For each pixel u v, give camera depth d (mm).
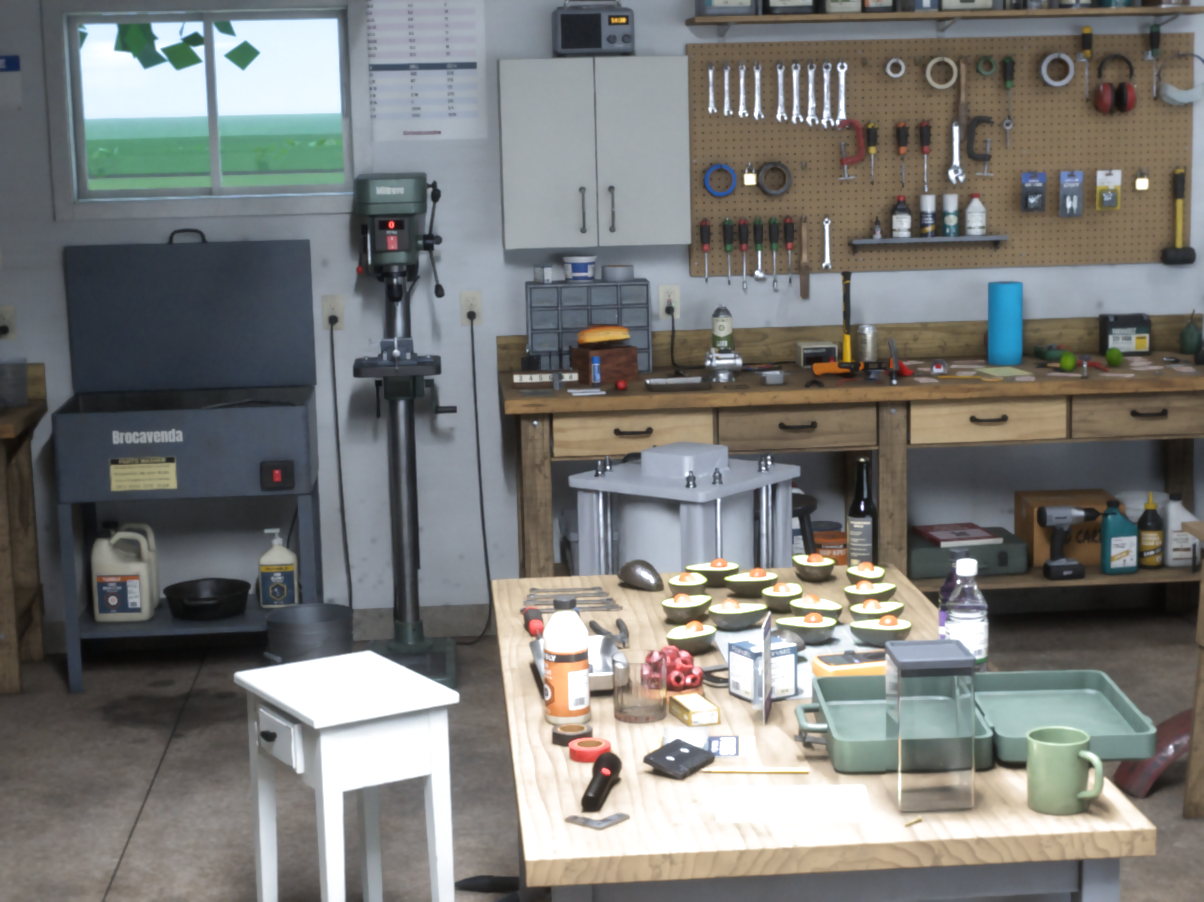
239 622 6797
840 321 7263
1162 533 6972
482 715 6379
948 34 7137
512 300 7165
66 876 5118
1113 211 7254
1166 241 7285
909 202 7195
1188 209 7273
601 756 2966
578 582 4201
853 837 2722
